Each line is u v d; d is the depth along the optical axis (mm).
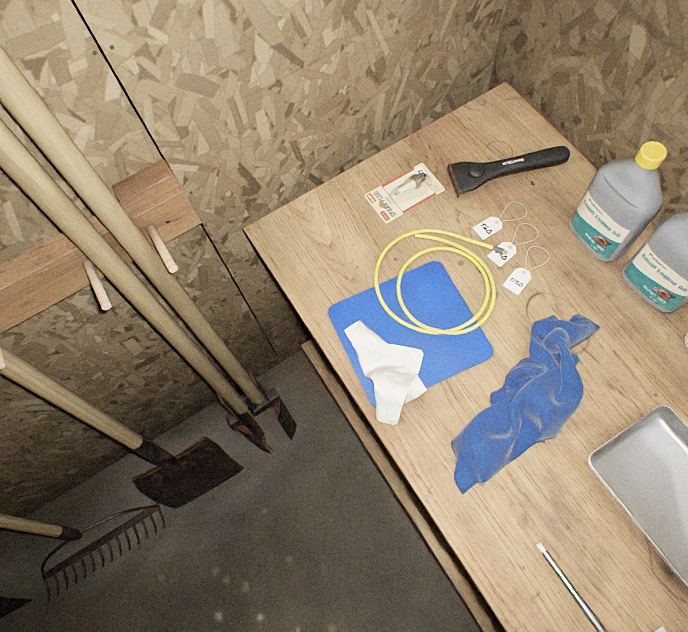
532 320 901
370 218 1001
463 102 1188
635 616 729
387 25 896
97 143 777
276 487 1665
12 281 795
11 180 750
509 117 1065
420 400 864
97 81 705
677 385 842
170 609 1558
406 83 1036
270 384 1793
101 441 1545
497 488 805
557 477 804
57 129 634
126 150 813
